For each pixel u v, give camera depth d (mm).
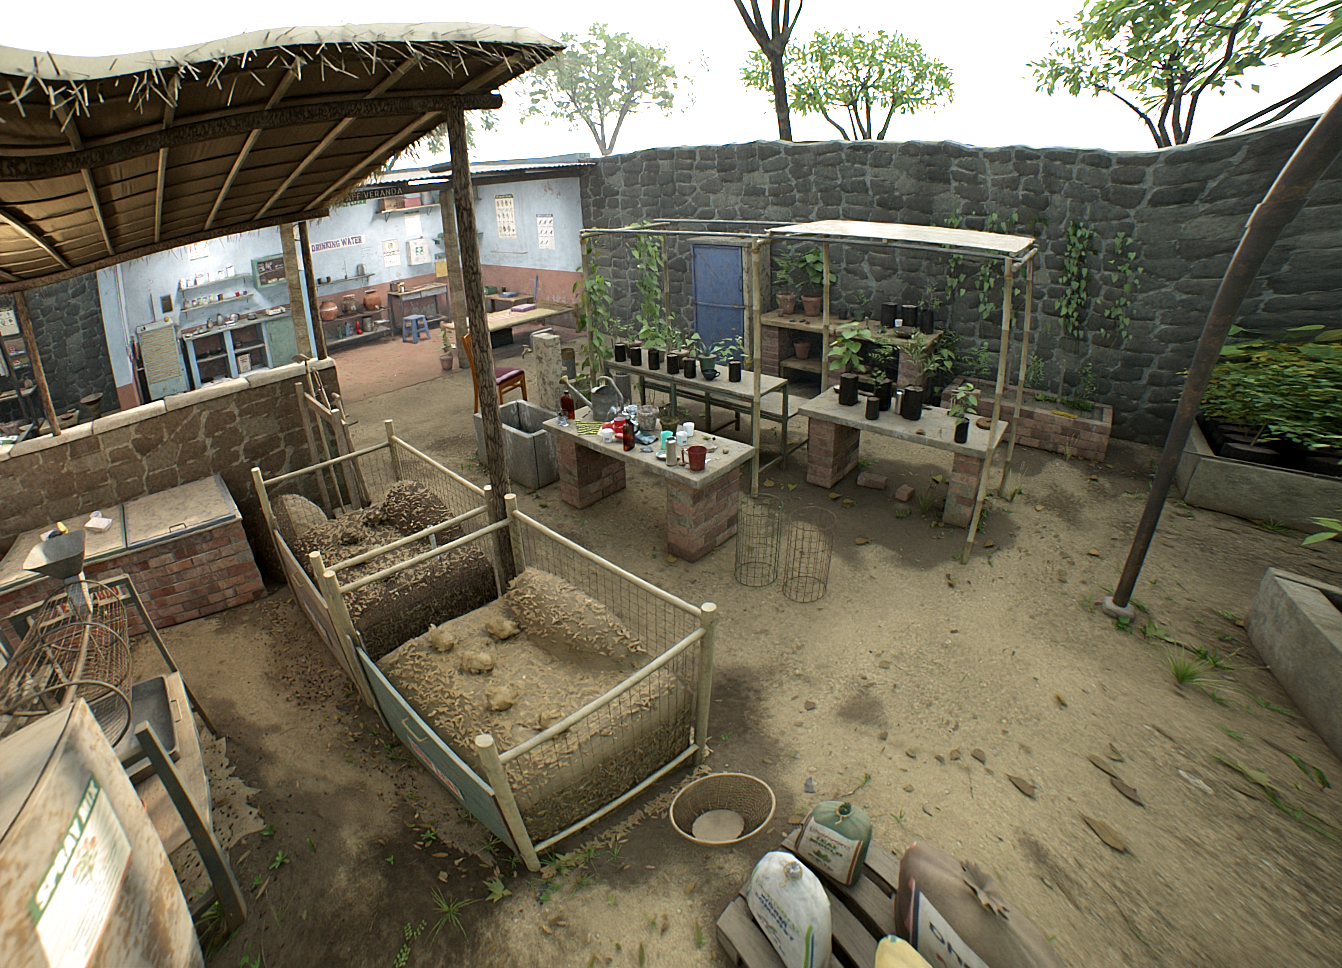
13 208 1831
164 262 7969
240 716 2403
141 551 2926
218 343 8796
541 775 1736
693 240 7186
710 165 7355
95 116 1374
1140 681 2029
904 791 1754
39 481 3022
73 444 3202
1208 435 3379
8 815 851
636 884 1579
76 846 929
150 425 3676
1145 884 1520
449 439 6093
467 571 3021
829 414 4290
